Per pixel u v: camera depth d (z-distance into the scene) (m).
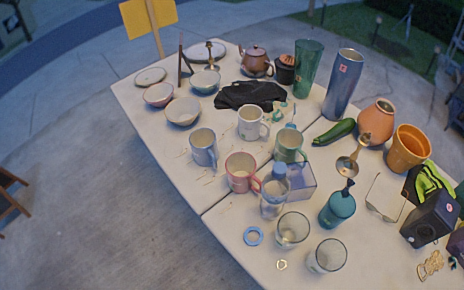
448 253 0.351
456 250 0.325
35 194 1.372
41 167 1.576
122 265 1.053
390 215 0.476
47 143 1.794
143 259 1.087
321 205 0.526
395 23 4.007
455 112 1.527
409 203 0.487
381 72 2.304
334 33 3.151
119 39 3.594
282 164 0.381
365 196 0.526
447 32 3.411
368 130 0.581
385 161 0.596
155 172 1.504
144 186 1.429
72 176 1.501
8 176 1.188
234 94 0.808
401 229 0.429
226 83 0.912
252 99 0.793
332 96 0.657
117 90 0.957
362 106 1.862
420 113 1.770
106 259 1.070
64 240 1.127
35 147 1.769
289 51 2.638
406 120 1.709
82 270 1.002
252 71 0.880
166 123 0.769
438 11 3.308
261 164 0.633
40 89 2.720
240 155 0.553
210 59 0.949
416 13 3.941
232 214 0.531
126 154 1.632
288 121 0.739
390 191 0.524
